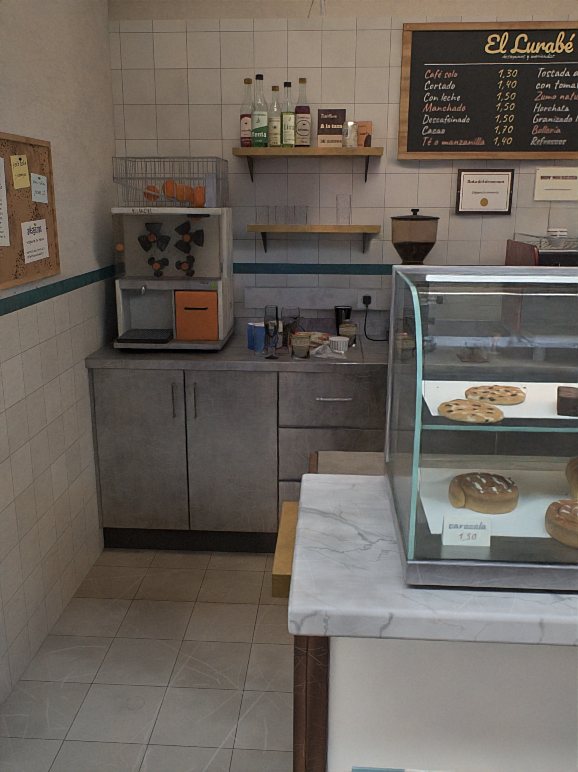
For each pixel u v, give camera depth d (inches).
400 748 41.85
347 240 129.92
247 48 122.61
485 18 119.05
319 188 127.87
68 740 81.26
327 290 130.40
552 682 40.05
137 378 115.33
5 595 87.08
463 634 32.01
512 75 120.24
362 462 69.46
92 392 116.45
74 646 98.26
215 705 86.92
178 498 120.39
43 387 97.55
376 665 40.50
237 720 84.44
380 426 114.80
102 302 122.32
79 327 111.24
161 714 85.38
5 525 86.72
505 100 121.31
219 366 112.70
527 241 127.94
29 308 92.50
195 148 127.45
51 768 77.27
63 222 104.15
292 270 131.86
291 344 113.53
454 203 127.05
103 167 121.98
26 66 90.58
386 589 33.76
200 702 87.43
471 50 119.65
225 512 120.50
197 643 99.00
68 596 108.64
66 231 105.41
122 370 115.14
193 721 84.26
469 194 125.87
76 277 109.28
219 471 118.63
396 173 126.36
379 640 40.06
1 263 83.69
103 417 117.46
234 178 128.36
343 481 46.61
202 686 90.29
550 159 123.66
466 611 32.00
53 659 95.49
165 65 124.17
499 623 31.75
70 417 108.06
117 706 86.70
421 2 119.33
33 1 92.32
